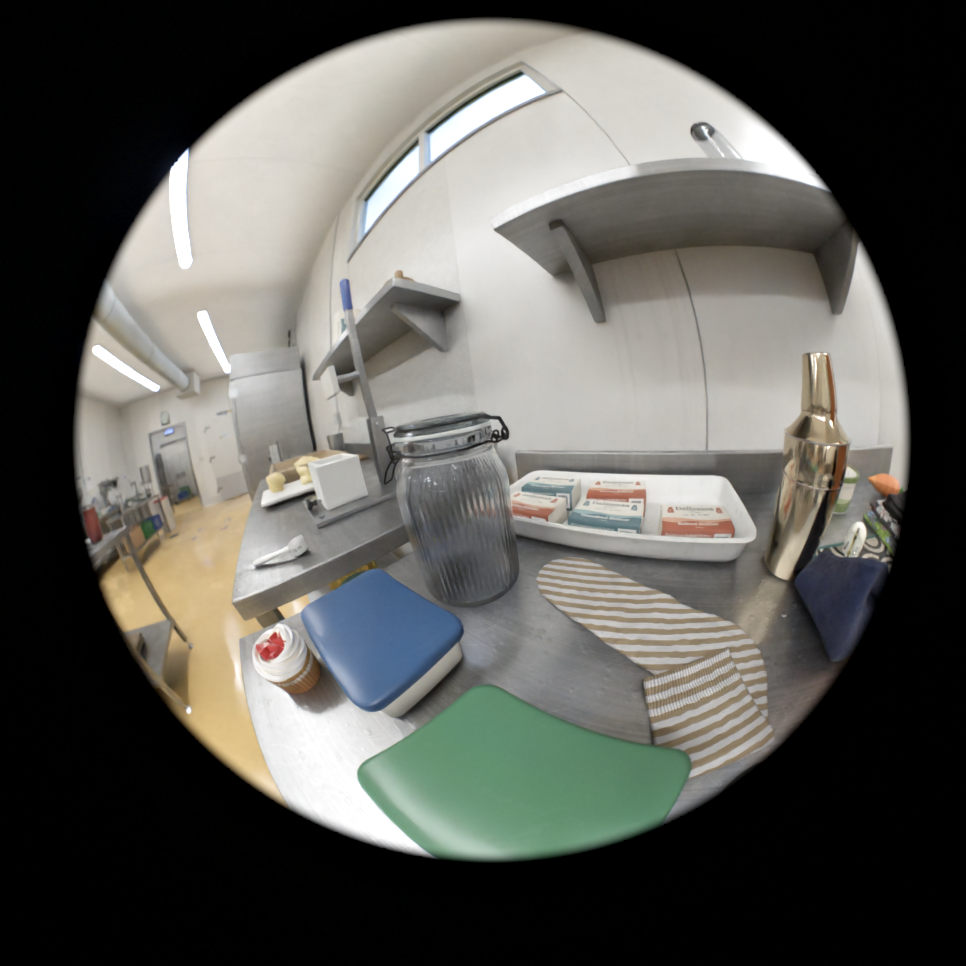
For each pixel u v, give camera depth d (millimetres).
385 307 567
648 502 351
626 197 181
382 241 854
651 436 426
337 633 121
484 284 586
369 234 926
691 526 199
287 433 2147
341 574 288
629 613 160
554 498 363
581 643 146
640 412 432
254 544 291
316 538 340
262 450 1883
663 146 150
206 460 2993
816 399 66
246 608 150
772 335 202
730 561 158
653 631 129
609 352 444
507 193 451
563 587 221
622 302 395
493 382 646
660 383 392
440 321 685
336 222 1246
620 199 189
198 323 1298
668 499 334
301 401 2285
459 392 733
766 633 55
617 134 195
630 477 384
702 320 301
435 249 662
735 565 148
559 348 511
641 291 363
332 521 408
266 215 761
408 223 718
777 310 175
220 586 846
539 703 98
